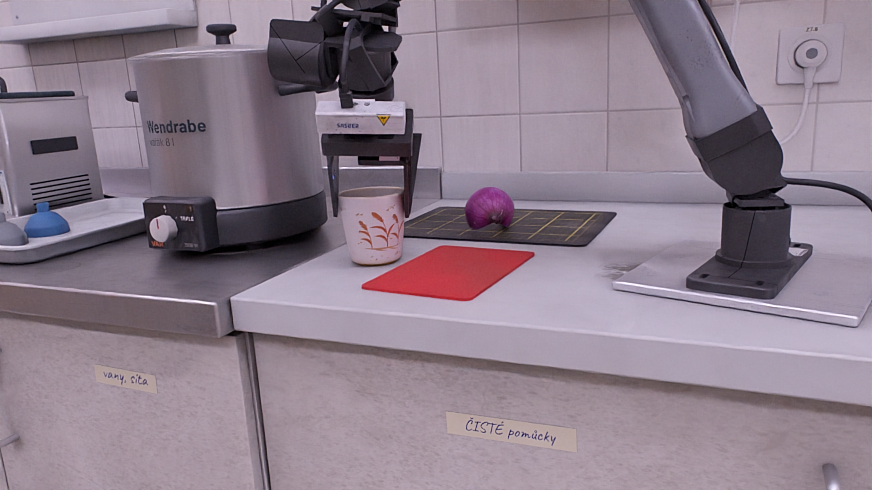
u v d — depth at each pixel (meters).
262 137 0.884
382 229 0.787
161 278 0.808
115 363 0.822
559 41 1.119
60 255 0.952
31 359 0.885
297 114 0.919
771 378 0.516
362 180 1.307
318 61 0.693
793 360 0.507
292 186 0.923
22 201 1.173
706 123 0.629
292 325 0.691
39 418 0.908
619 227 0.940
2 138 1.140
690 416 0.575
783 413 0.544
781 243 0.646
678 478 0.592
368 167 1.297
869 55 0.957
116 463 0.866
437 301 0.665
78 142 1.269
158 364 0.793
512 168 1.202
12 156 1.154
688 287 0.632
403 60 1.237
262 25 1.338
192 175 0.879
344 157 1.334
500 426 0.651
